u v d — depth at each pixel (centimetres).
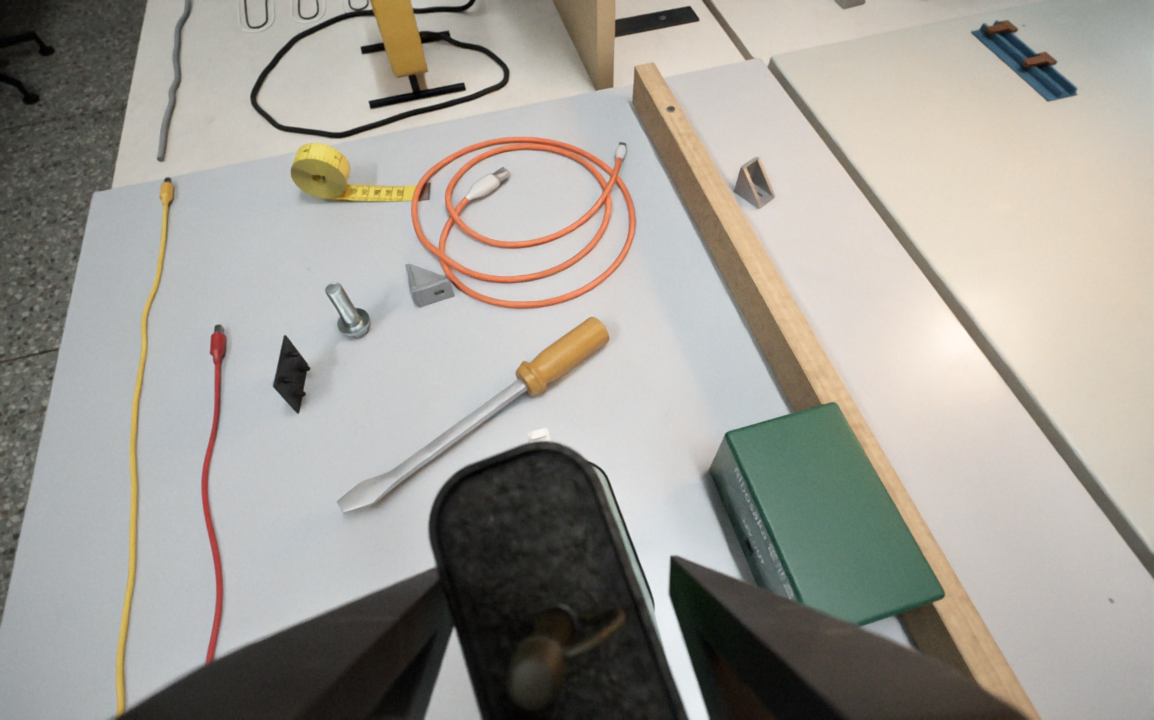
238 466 39.7
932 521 36.6
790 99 58.2
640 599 11.4
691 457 39.2
